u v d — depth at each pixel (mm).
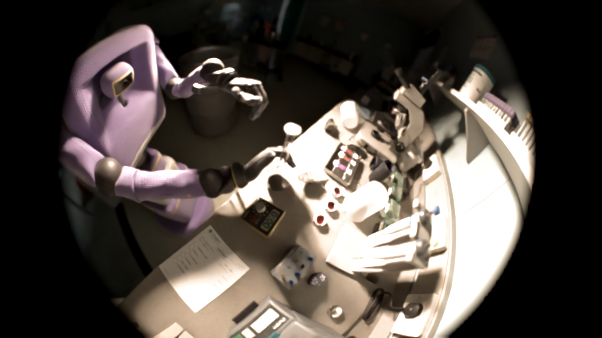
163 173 226
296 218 372
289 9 2680
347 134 674
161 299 108
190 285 177
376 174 489
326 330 136
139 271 393
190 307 134
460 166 316
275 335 107
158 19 1648
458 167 327
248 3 3676
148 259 520
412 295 147
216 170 300
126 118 228
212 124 1351
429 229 162
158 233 710
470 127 229
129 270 327
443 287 99
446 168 392
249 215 326
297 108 2235
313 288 254
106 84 105
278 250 306
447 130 493
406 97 448
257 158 333
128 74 163
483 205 140
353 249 330
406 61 2598
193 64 811
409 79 2224
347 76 3611
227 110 1371
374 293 242
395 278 281
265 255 290
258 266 267
